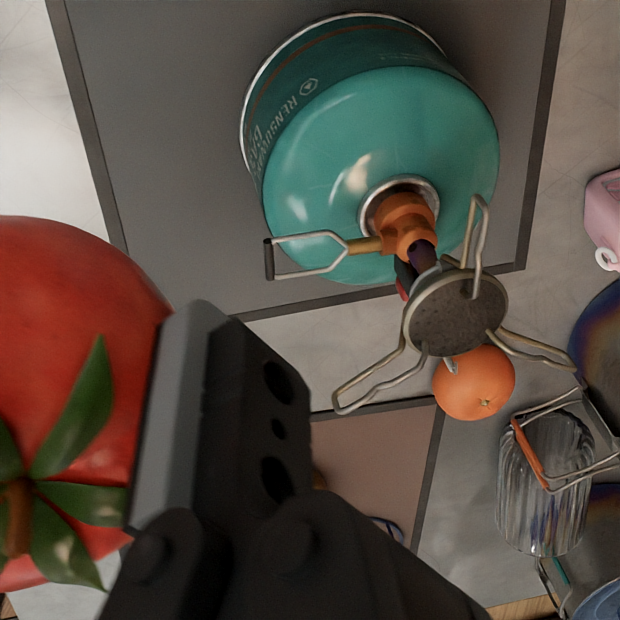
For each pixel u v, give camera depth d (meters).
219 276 0.438
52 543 0.113
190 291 0.441
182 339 0.108
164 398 0.101
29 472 0.109
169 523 0.083
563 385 0.569
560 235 0.477
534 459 0.498
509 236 0.466
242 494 0.088
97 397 0.104
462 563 0.697
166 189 0.397
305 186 0.328
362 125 0.316
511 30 0.383
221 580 0.079
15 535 0.104
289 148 0.324
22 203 0.388
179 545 0.080
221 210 0.412
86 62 0.349
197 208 0.408
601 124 0.432
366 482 0.588
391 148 0.319
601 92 0.419
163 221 0.408
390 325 0.494
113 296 0.109
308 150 0.322
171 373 0.104
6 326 0.101
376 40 0.336
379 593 0.063
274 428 0.103
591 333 0.512
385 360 0.290
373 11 0.360
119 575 0.083
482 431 0.583
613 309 0.501
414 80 0.317
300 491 0.098
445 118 0.323
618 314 0.497
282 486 0.099
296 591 0.067
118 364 0.107
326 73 0.325
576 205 0.465
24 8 0.332
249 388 0.100
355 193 0.327
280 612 0.066
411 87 0.316
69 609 0.613
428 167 0.327
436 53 0.346
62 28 0.337
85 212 0.398
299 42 0.352
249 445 0.094
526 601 0.770
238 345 0.106
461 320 0.282
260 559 0.072
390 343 0.504
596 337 0.507
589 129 0.433
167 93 0.366
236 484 0.088
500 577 0.728
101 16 0.338
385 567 0.067
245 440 0.094
